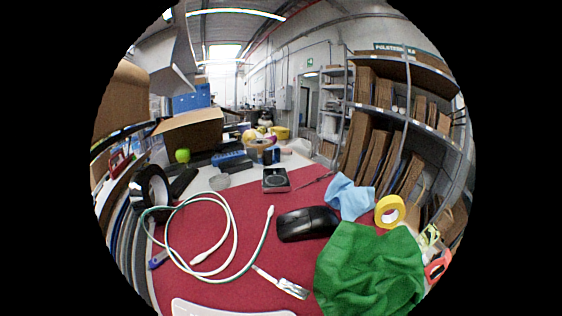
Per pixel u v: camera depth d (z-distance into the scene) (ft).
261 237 0.587
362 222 0.644
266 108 16.107
